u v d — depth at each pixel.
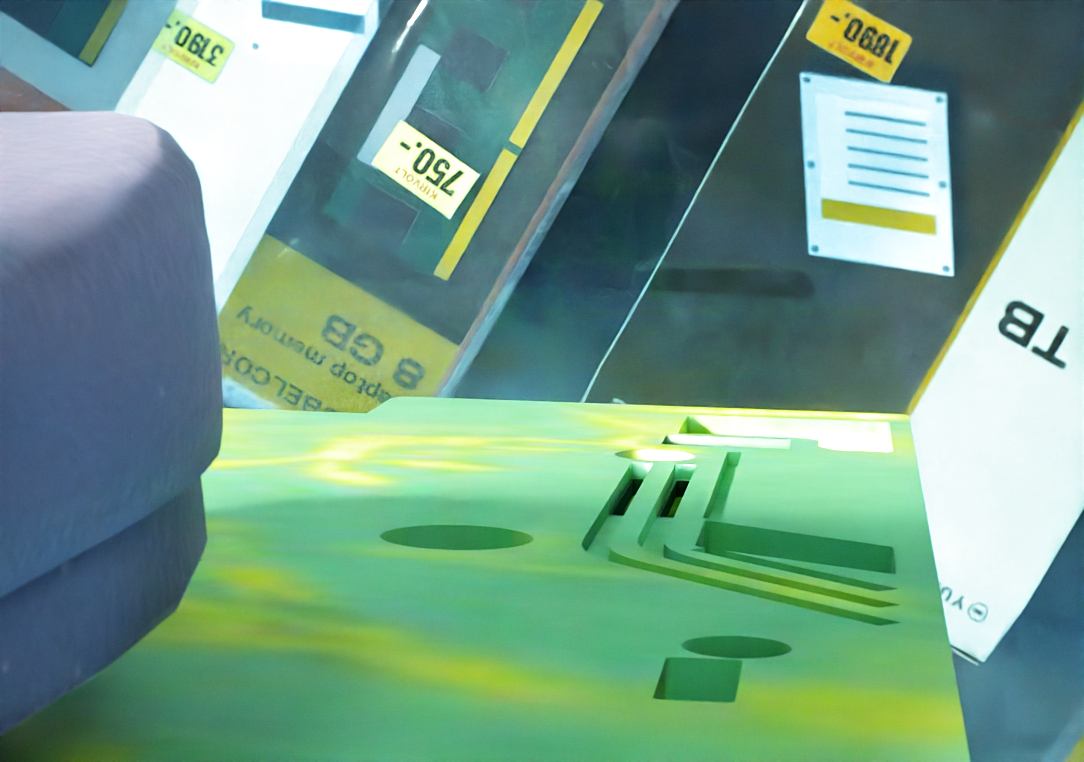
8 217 0.058
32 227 0.058
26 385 0.055
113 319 0.058
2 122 0.068
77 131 0.066
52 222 0.058
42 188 0.060
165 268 0.061
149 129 0.067
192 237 0.063
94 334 0.058
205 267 0.064
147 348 0.060
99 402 0.057
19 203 0.059
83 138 0.065
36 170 0.061
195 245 0.063
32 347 0.056
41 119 0.068
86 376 0.057
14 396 0.055
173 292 0.061
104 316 0.058
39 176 0.061
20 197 0.059
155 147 0.065
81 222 0.059
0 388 0.054
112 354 0.058
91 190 0.061
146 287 0.060
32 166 0.062
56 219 0.058
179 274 0.062
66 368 0.057
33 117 0.069
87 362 0.057
